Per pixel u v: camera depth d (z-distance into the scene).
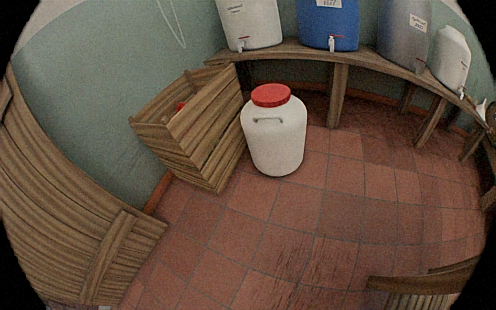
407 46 0.327
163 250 0.635
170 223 0.744
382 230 0.462
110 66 0.425
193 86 0.884
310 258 0.506
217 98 0.636
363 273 0.372
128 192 0.651
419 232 0.338
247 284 0.484
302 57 0.650
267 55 0.719
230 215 0.724
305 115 0.586
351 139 0.849
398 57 0.421
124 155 0.616
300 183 0.755
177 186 0.909
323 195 0.680
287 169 0.750
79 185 0.282
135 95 0.610
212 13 0.894
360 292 0.314
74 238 0.229
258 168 0.832
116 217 0.429
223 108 0.694
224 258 0.582
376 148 0.753
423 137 0.546
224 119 0.720
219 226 0.695
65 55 0.177
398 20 0.268
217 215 0.736
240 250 0.598
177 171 0.800
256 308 0.397
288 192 0.740
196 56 0.926
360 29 0.658
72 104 0.299
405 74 0.398
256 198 0.758
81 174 0.290
